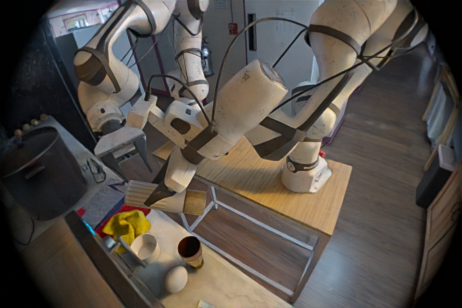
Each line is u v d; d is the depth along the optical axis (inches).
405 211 65.98
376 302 46.75
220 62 110.74
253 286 23.10
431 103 99.74
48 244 16.36
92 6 448.29
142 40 140.91
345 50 13.22
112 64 18.36
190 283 23.89
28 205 28.41
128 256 26.97
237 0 84.81
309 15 65.50
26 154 26.53
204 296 22.65
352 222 65.80
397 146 92.34
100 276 14.23
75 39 74.71
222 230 68.39
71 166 33.22
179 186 14.16
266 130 15.27
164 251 27.30
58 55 65.16
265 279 50.80
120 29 18.58
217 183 34.79
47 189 29.32
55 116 71.66
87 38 78.16
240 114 12.37
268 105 12.42
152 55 143.75
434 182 58.42
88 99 20.00
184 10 25.88
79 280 13.94
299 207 29.76
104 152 18.29
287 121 15.39
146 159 18.95
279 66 83.45
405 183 75.22
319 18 13.28
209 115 12.98
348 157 89.81
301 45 73.22
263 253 61.25
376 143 95.41
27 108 62.49
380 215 66.32
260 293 22.44
